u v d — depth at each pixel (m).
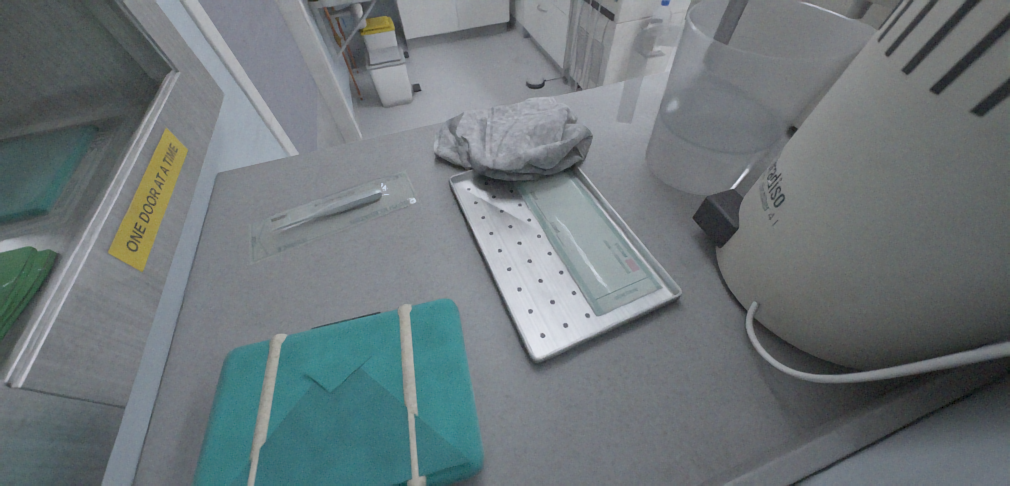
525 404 0.317
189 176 0.429
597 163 0.518
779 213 0.301
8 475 0.201
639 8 1.624
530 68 2.498
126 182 0.337
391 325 0.327
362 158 0.542
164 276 0.349
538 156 0.445
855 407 0.307
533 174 0.481
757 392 0.317
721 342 0.346
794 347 0.341
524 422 0.308
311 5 1.657
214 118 0.521
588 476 0.282
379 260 0.421
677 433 0.299
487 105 2.219
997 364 0.284
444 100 2.271
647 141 0.546
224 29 0.885
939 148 0.193
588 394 0.320
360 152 0.552
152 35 0.436
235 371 0.305
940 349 0.267
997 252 0.194
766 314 0.339
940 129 0.191
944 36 0.185
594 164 0.517
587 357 0.341
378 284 0.400
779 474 0.243
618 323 0.346
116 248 0.306
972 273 0.208
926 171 0.201
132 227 0.328
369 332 0.323
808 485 0.232
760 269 0.329
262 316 0.380
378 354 0.310
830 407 0.308
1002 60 0.165
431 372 0.299
